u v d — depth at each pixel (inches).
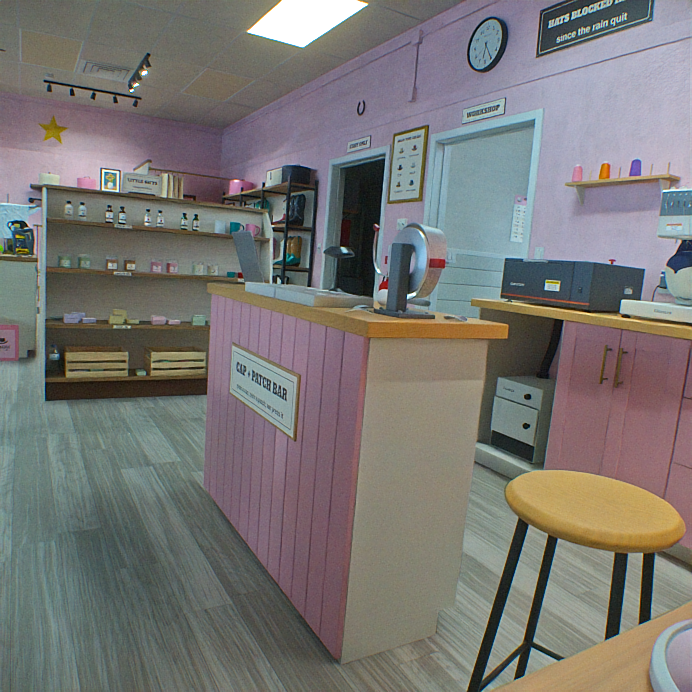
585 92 125.46
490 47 149.76
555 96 132.80
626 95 116.59
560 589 75.75
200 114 320.56
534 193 138.48
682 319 86.75
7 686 50.19
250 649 59.18
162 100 295.30
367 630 58.99
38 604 62.90
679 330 82.25
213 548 79.63
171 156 342.14
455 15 163.29
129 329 162.75
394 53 190.55
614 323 91.76
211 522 87.46
